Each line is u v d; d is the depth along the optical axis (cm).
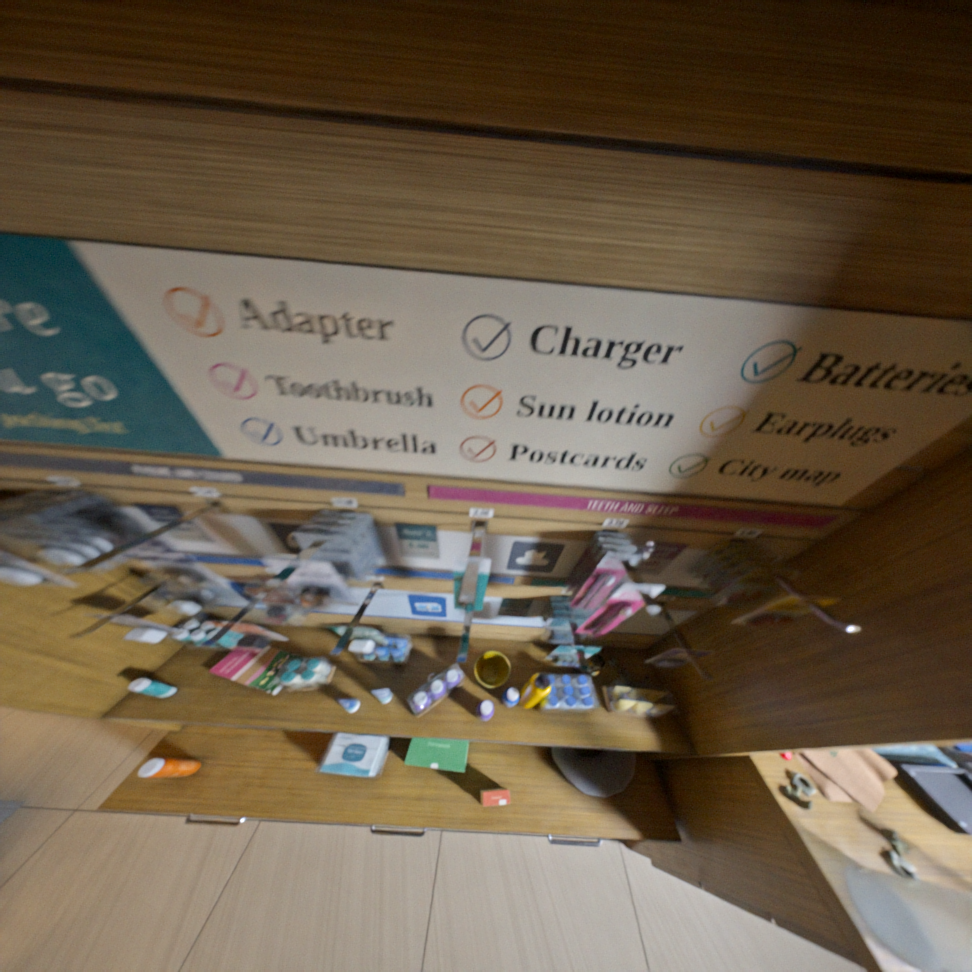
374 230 20.9
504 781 72.7
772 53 15.2
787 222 19.7
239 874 77.0
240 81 16.6
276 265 22.3
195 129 17.9
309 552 35.5
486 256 21.7
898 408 28.4
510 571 55.4
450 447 34.1
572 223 20.2
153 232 21.5
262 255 22.4
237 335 26.1
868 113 16.4
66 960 64.7
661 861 73.3
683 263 21.5
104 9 15.1
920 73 15.5
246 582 63.8
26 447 37.7
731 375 26.8
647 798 71.9
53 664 51.8
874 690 36.4
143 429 34.1
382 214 20.3
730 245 20.7
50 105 17.5
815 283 22.0
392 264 22.3
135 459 38.4
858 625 38.8
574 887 79.3
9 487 43.7
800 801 49.1
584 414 30.3
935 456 32.7
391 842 84.0
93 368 28.9
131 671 64.1
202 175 19.3
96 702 58.7
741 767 56.2
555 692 64.4
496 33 15.2
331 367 27.8
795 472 34.6
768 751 47.8
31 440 36.1
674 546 47.0
